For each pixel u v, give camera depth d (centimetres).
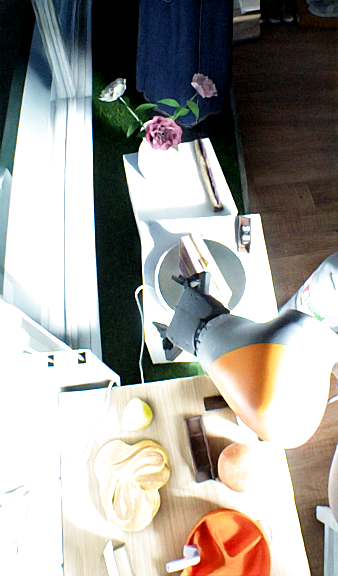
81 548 61.0
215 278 96.5
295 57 260.5
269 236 186.2
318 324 48.5
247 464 64.2
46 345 85.7
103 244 166.0
